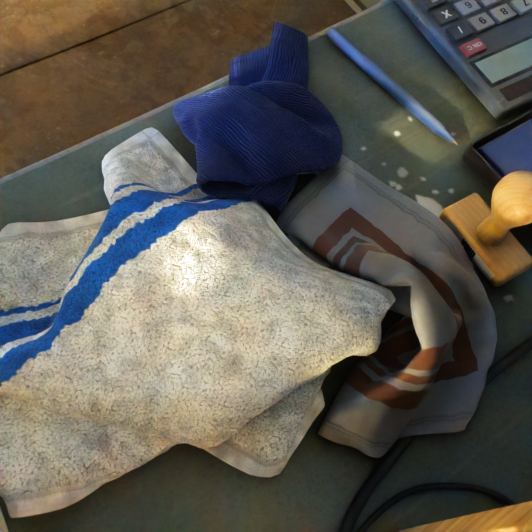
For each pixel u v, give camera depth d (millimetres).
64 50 1448
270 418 342
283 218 418
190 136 433
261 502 344
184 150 443
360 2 1564
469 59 486
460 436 370
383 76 479
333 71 488
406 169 453
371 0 1525
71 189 421
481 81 477
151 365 327
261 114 421
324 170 427
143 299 331
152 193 374
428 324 348
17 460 327
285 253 384
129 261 338
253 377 320
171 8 1539
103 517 334
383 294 368
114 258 339
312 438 362
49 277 382
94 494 339
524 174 367
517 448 370
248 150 416
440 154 461
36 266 383
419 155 459
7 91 1379
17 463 326
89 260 345
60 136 1341
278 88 458
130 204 358
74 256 393
